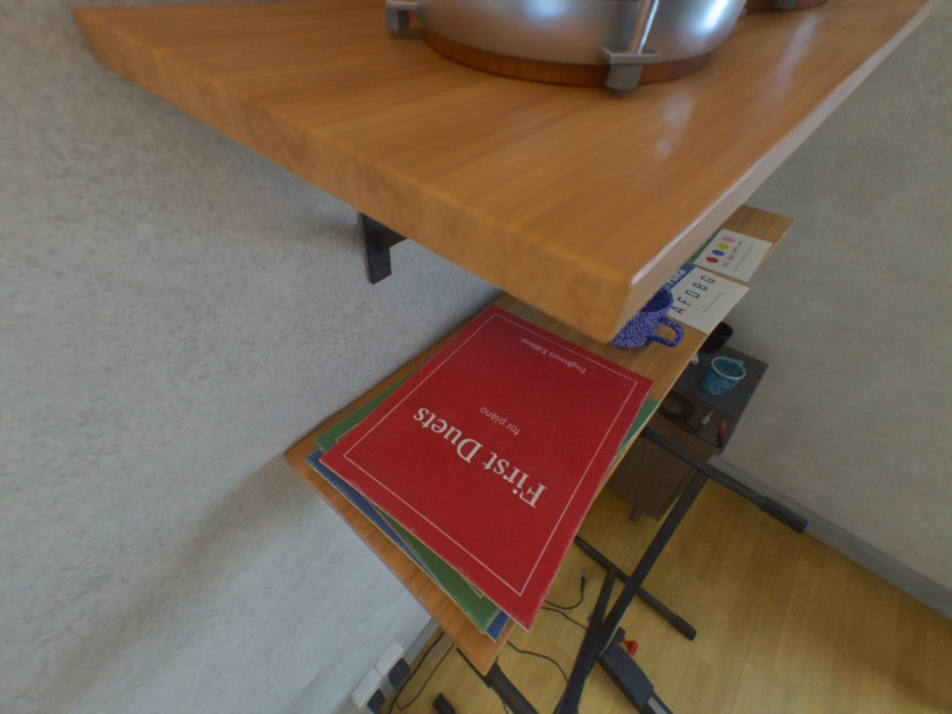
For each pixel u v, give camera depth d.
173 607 0.434
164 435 0.330
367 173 0.126
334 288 0.382
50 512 0.300
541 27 0.168
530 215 0.106
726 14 0.182
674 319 0.624
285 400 0.404
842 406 1.459
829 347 1.392
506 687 0.755
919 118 1.062
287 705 0.783
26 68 0.200
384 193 0.125
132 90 0.226
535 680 1.374
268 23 0.217
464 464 0.421
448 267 0.502
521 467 0.423
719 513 1.787
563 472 0.422
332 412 0.468
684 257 0.121
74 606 0.351
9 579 0.304
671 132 0.150
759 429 1.673
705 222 0.118
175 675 0.492
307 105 0.147
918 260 1.178
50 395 0.264
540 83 0.184
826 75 0.202
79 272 0.245
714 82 0.193
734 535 1.731
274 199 0.302
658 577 1.600
